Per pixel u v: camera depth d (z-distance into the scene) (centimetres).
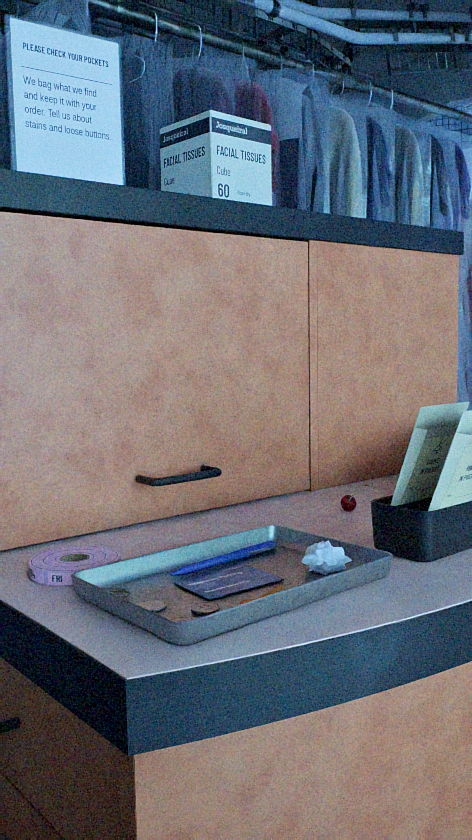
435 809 68.8
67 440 85.3
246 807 58.6
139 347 90.6
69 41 91.2
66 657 57.3
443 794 69.2
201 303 96.1
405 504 79.0
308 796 61.1
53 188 81.4
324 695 57.2
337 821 62.7
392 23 248.8
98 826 59.9
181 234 93.4
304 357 108.8
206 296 96.6
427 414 75.8
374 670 59.3
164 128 107.4
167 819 56.0
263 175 107.1
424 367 127.5
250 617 59.1
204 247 95.8
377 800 64.7
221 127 101.3
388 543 77.8
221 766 57.3
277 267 104.2
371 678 59.2
